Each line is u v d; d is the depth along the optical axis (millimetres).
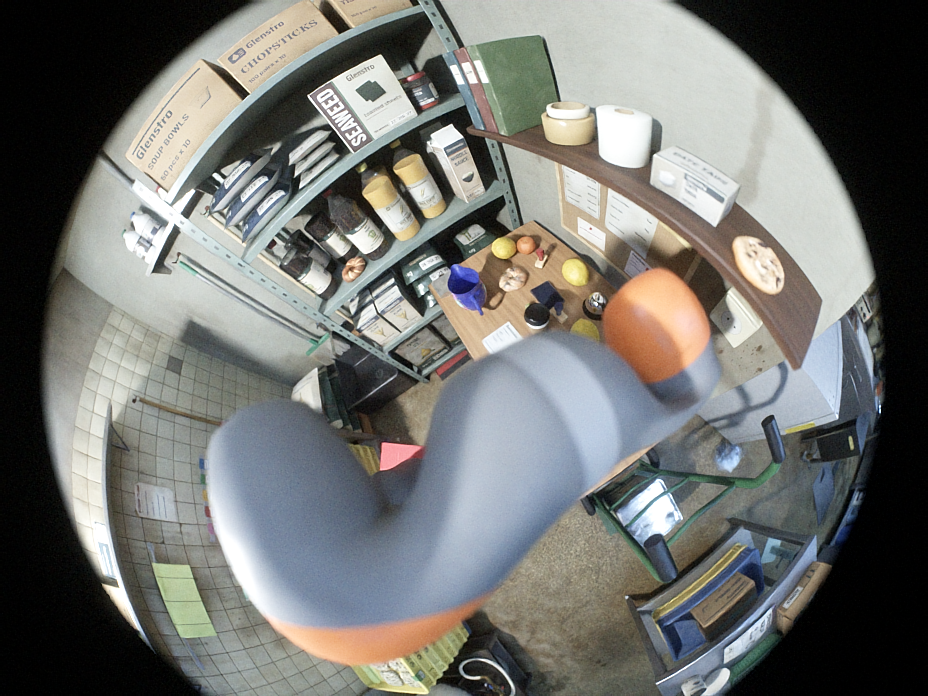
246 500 91
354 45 259
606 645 693
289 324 1310
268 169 478
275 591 73
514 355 163
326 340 1489
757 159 85
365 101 382
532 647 846
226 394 1102
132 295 486
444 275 857
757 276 136
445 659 661
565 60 207
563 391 136
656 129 210
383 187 637
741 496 734
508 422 132
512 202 852
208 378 1013
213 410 962
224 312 983
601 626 779
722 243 172
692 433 1015
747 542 500
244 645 280
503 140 387
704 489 876
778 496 561
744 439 745
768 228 139
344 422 1561
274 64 167
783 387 392
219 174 501
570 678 628
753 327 239
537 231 824
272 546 84
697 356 183
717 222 172
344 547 104
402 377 1526
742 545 483
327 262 903
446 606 97
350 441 1653
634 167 246
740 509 706
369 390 1755
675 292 179
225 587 449
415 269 1011
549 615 924
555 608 933
